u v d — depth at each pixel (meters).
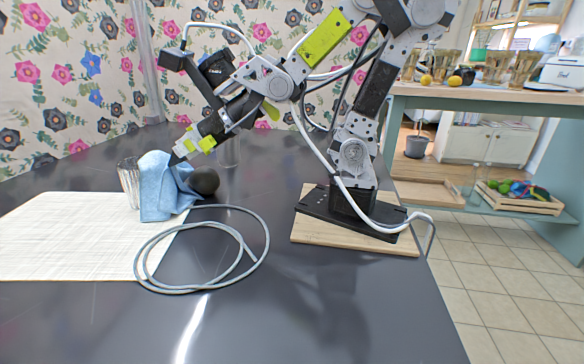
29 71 0.689
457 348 0.322
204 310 0.356
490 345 1.067
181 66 0.428
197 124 0.508
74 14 0.792
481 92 1.166
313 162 0.833
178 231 0.503
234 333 0.329
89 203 0.575
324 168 0.794
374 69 0.417
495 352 1.042
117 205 0.572
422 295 0.390
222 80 0.470
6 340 0.311
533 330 1.132
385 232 0.471
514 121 2.730
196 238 0.487
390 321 0.351
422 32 0.389
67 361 0.293
